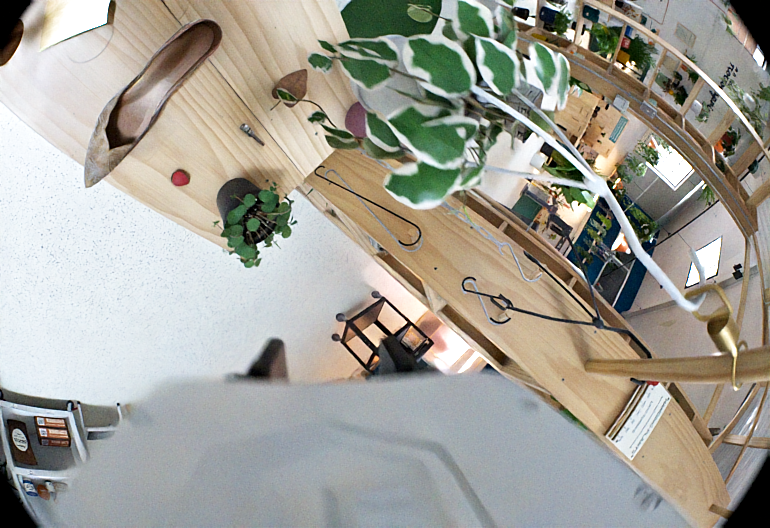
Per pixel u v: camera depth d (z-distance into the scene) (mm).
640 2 1161
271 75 321
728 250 2032
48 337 549
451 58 120
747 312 1078
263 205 380
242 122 344
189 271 1226
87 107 141
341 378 5968
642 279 5870
